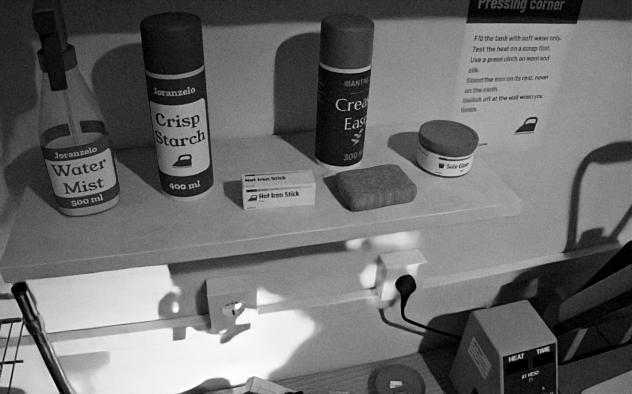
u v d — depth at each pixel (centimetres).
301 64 71.9
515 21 75.8
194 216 59.7
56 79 47.5
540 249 108.7
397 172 64.9
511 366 88.7
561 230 107.0
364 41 59.3
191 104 55.4
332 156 67.5
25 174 70.6
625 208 109.0
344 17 61.4
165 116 55.5
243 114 74.0
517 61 79.9
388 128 79.4
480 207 62.9
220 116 73.3
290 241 58.3
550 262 108.3
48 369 85.0
